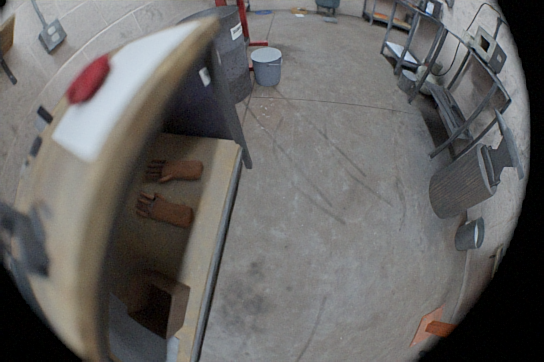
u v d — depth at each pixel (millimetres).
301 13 2689
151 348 209
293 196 909
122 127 157
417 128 985
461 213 469
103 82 235
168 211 611
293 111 1265
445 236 460
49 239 74
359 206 797
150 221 615
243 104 1383
